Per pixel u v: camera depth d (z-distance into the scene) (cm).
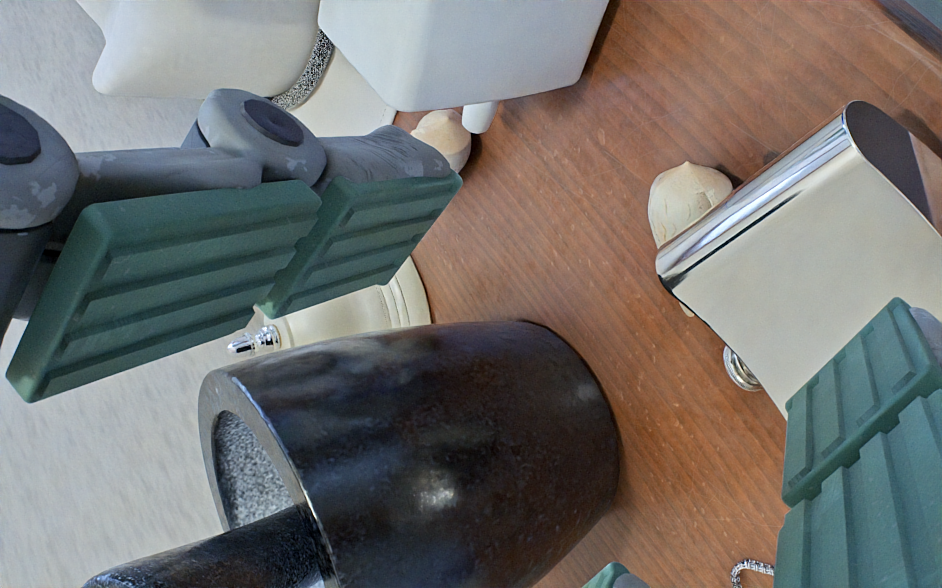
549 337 39.5
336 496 29.4
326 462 29.9
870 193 20.9
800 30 25.8
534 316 41.5
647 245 34.0
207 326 8.8
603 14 31.8
